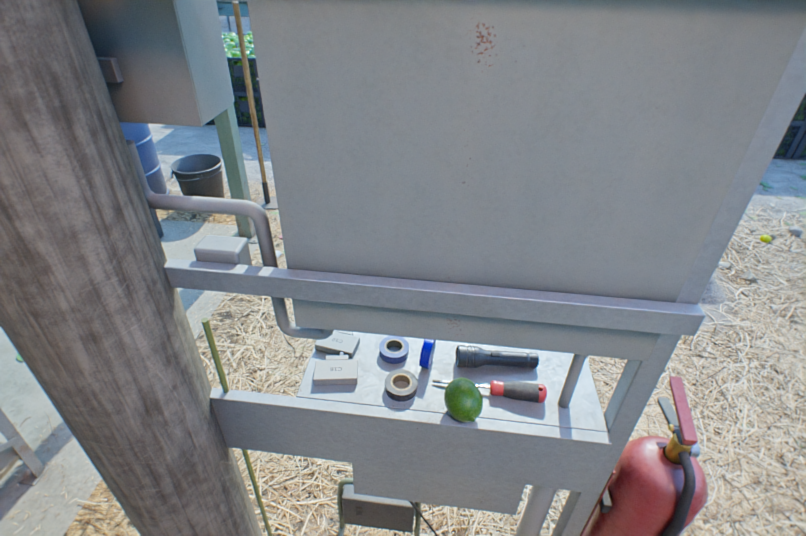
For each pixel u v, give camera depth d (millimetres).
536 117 520
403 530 1266
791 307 2188
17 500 1407
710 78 475
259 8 492
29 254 523
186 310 2123
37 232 513
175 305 721
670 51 466
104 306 599
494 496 969
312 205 622
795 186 3296
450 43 488
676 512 814
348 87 527
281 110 553
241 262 704
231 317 2091
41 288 549
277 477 1468
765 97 479
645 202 561
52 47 465
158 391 715
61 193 511
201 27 642
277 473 1485
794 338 2015
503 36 478
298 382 1788
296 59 517
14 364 1847
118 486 804
